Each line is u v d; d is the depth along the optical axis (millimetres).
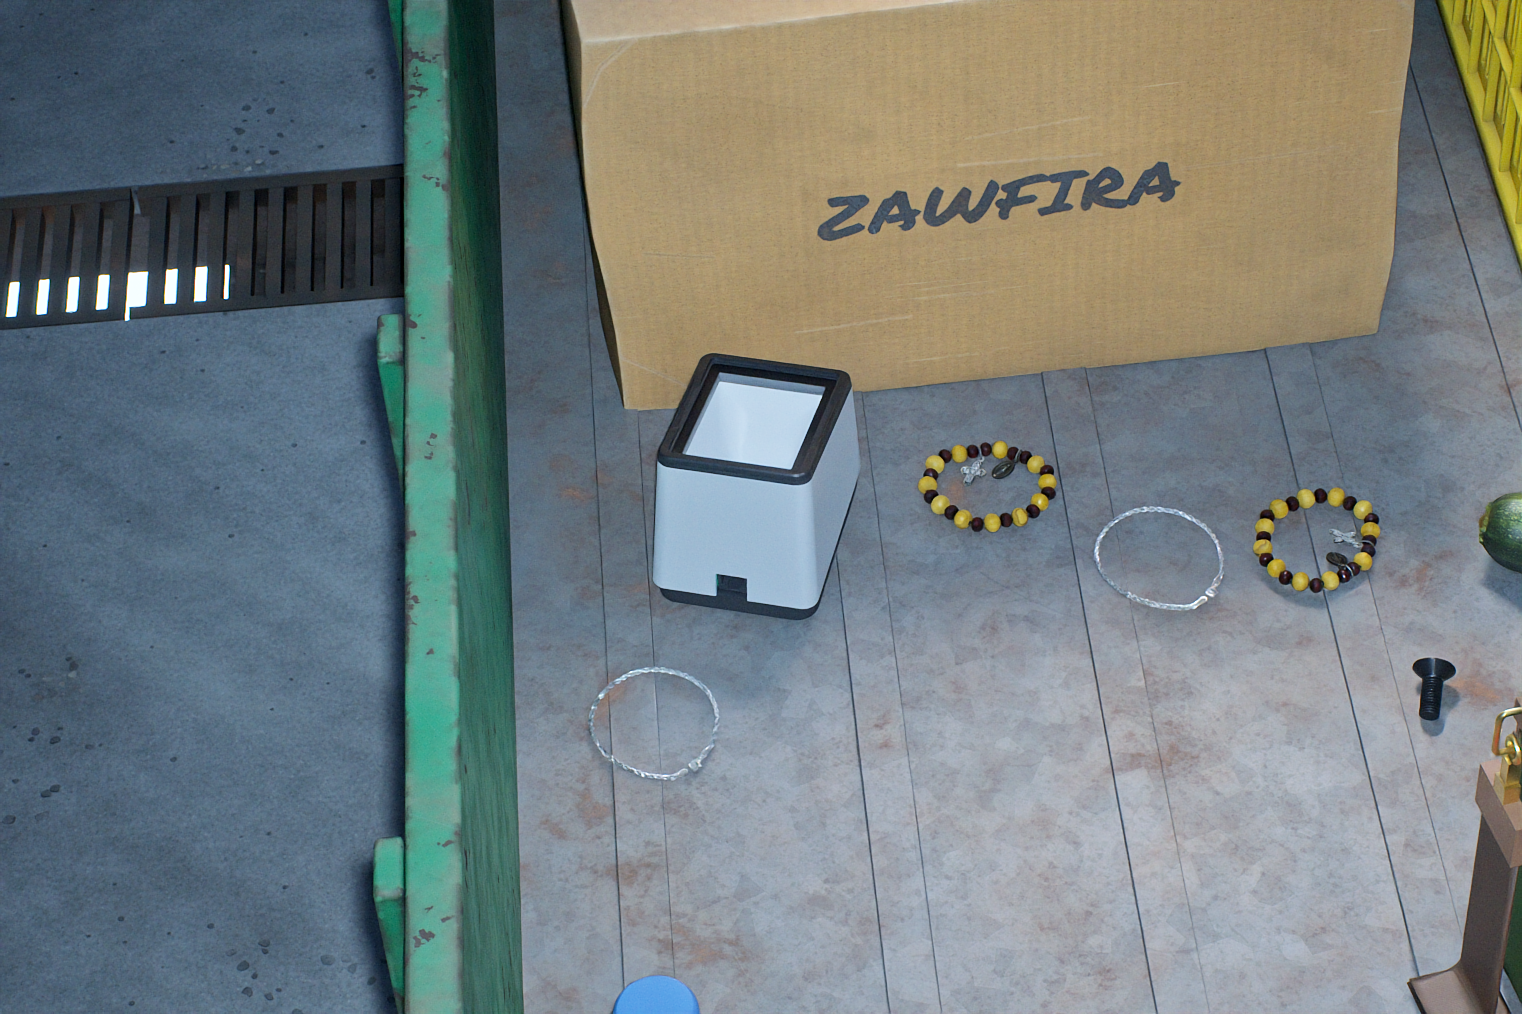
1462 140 2025
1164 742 1738
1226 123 1800
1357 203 1853
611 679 1780
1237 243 1862
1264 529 1818
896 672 1774
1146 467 1866
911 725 1754
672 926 1677
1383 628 1782
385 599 2590
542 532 1856
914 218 1822
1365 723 1737
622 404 1913
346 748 2495
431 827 1379
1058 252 1852
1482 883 1567
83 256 2863
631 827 1715
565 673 1788
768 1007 1642
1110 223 1841
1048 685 1767
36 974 2375
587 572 1835
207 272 2843
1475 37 2013
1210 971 1644
